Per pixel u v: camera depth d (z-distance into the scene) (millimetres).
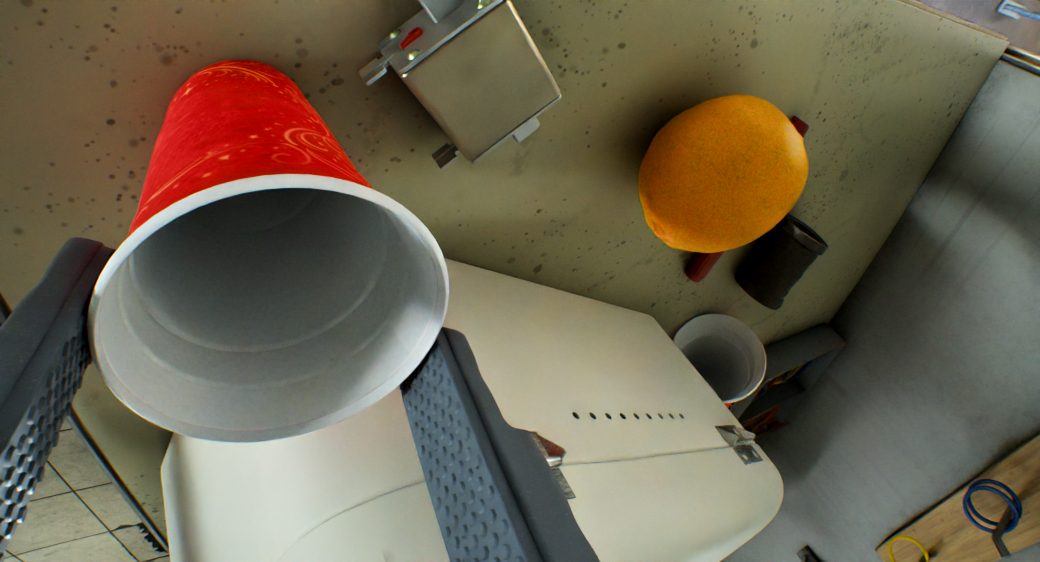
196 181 97
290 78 182
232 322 151
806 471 721
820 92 325
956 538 505
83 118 154
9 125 144
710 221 243
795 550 750
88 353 102
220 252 168
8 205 158
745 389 431
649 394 294
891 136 412
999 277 458
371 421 169
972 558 490
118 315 105
